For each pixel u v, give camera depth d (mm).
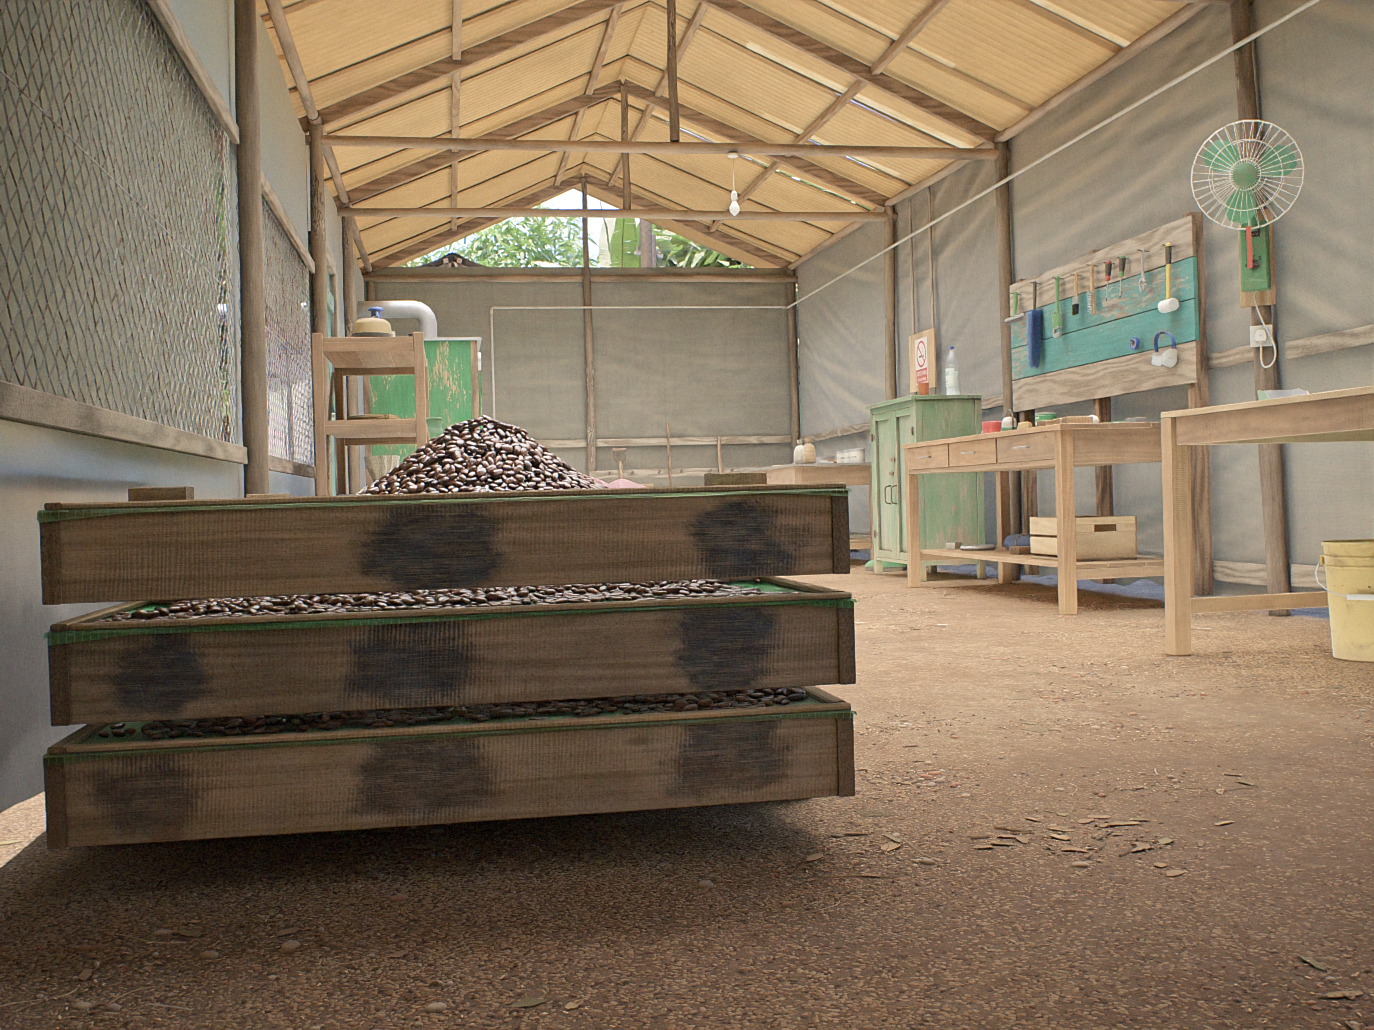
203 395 4023
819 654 2057
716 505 2025
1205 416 4109
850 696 3658
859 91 8359
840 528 2059
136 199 3201
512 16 7443
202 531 1887
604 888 1906
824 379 12362
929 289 9596
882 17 7419
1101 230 7051
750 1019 1408
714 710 2031
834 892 1855
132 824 1862
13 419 2169
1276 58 5480
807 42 7930
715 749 2016
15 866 2089
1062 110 7419
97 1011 1460
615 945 1658
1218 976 1483
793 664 2049
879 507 9034
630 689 2003
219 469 4356
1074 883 1858
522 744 1962
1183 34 6182
